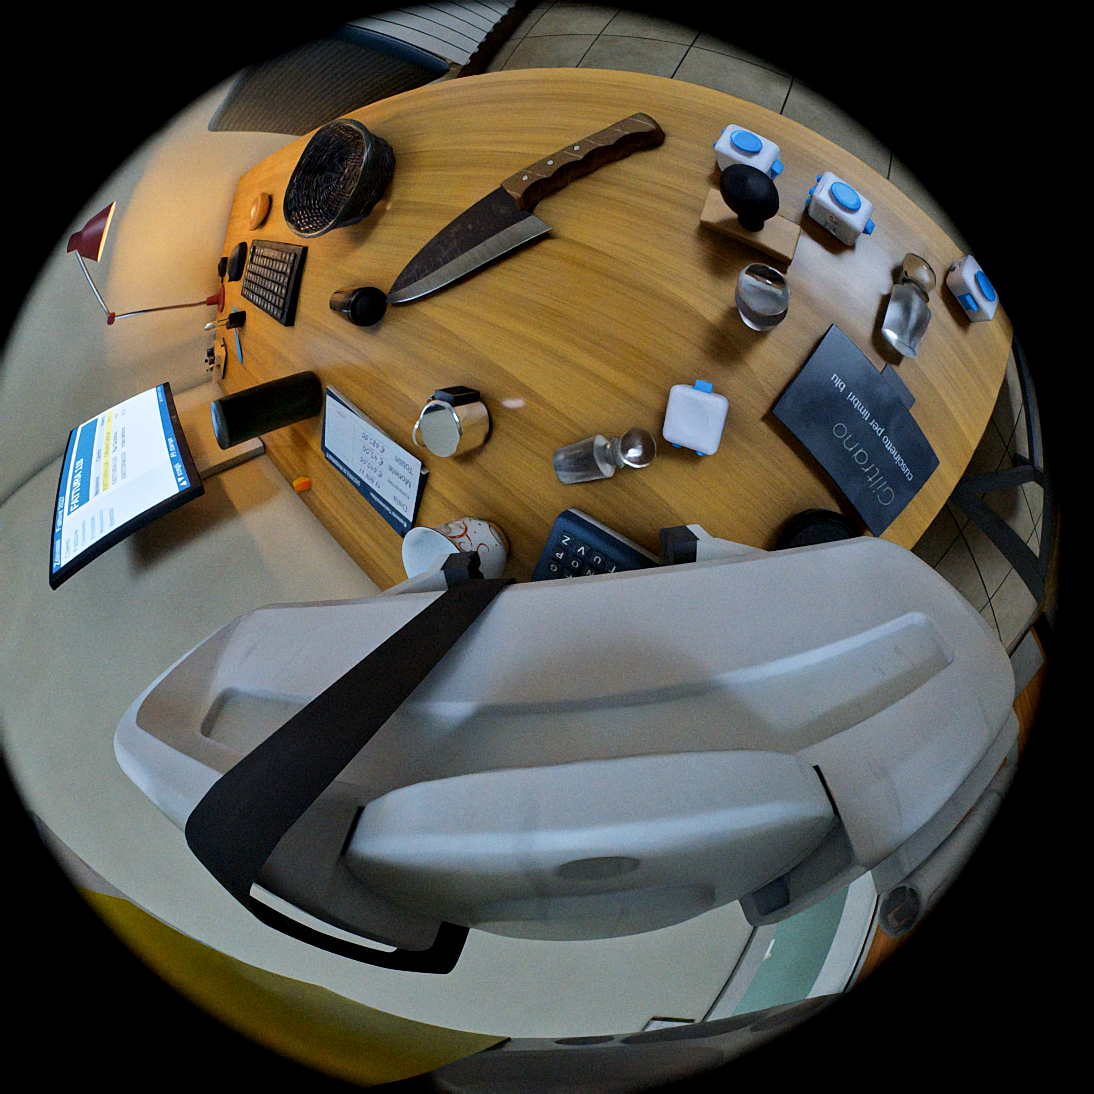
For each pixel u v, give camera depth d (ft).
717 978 0.591
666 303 0.562
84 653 0.743
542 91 0.320
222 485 1.826
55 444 1.008
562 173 0.461
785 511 0.603
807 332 0.415
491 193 0.567
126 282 0.917
